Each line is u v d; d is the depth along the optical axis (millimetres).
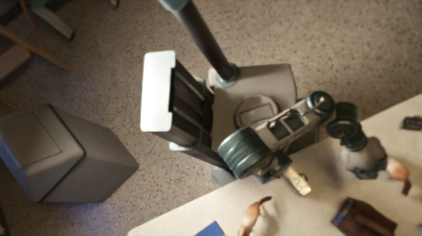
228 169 1884
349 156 999
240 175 847
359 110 1907
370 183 1313
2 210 2748
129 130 2385
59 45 2602
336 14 1959
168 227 1586
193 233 1545
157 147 2311
